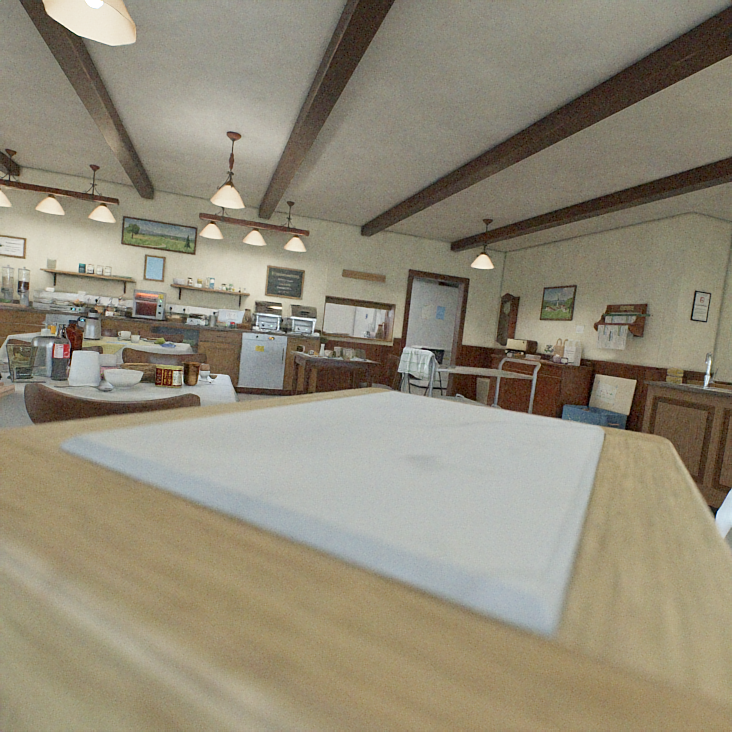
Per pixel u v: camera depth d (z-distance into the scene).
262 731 0.136
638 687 0.162
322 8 2.443
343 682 0.150
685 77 2.467
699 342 5.265
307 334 6.770
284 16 2.539
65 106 4.031
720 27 2.158
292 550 0.234
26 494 0.266
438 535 0.245
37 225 6.162
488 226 6.611
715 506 3.249
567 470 0.408
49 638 0.187
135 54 3.080
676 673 0.171
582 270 6.499
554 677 0.163
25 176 6.069
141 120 4.162
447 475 0.355
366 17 2.266
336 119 3.730
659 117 3.170
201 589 0.192
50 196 5.570
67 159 5.555
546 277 7.200
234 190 4.247
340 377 7.582
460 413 0.666
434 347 10.009
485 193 5.173
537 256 7.444
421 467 0.369
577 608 0.208
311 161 4.749
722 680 0.170
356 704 0.142
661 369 5.211
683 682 0.167
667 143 3.533
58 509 0.251
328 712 0.138
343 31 2.399
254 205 6.840
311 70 3.050
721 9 2.155
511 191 5.013
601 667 0.170
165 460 0.319
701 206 4.840
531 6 2.268
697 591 0.236
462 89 3.086
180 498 0.284
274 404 0.639
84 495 0.273
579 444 0.531
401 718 0.138
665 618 0.208
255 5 2.474
